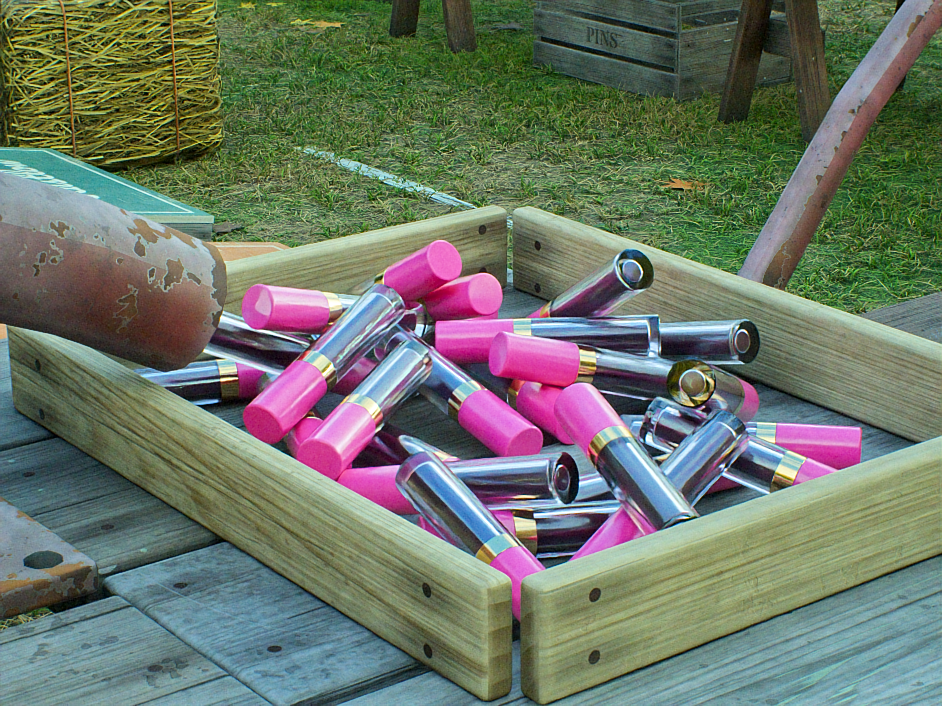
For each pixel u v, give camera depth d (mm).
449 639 672
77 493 822
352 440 797
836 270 3674
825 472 777
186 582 749
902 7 1188
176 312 792
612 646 674
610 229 3855
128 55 4254
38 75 4159
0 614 719
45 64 4169
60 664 693
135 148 4314
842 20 5699
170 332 795
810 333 894
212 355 959
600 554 671
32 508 810
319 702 678
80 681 682
